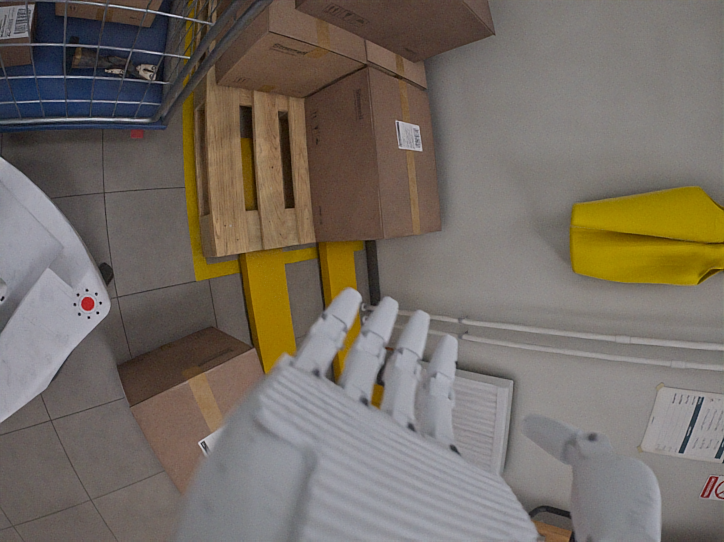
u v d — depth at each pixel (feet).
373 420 0.238
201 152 3.255
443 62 3.905
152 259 2.986
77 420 2.291
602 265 2.846
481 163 3.886
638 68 2.349
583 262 2.965
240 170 3.252
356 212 3.511
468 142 3.944
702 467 2.258
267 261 3.786
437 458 0.231
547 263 3.540
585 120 2.911
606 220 2.594
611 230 2.629
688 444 2.422
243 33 2.408
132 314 2.826
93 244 2.502
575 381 3.453
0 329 1.304
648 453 2.790
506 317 4.012
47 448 1.991
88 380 2.431
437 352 0.537
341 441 0.181
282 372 0.230
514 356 4.001
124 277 2.760
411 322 0.562
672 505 2.481
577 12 2.587
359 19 2.582
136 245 2.847
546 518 3.821
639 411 2.890
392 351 5.490
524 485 4.064
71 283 1.581
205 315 3.467
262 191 3.477
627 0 2.153
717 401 2.199
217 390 2.468
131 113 2.254
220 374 2.494
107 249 2.615
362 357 0.434
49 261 1.595
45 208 1.509
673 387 2.596
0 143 1.661
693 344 2.284
